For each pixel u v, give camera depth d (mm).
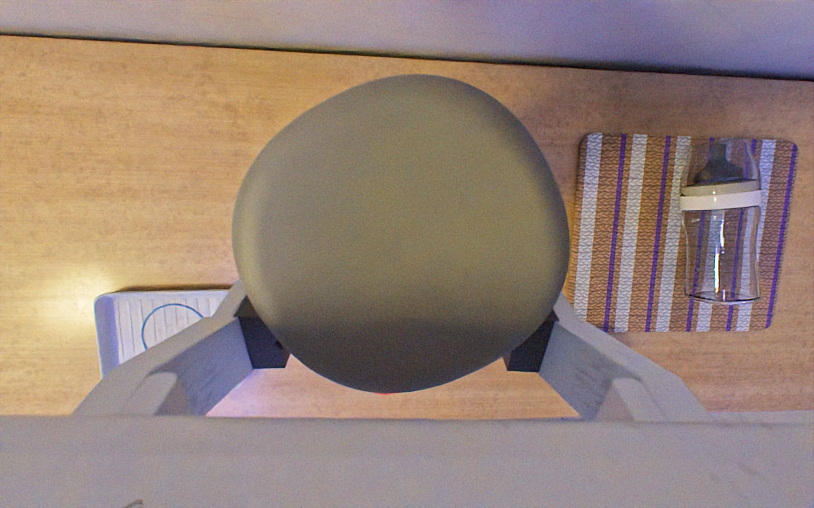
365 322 68
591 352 75
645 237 428
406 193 63
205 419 51
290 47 396
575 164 416
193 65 369
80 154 371
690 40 358
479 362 71
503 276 66
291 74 378
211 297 396
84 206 377
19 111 361
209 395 80
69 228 379
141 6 318
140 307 390
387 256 66
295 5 311
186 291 381
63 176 372
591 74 404
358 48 395
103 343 384
